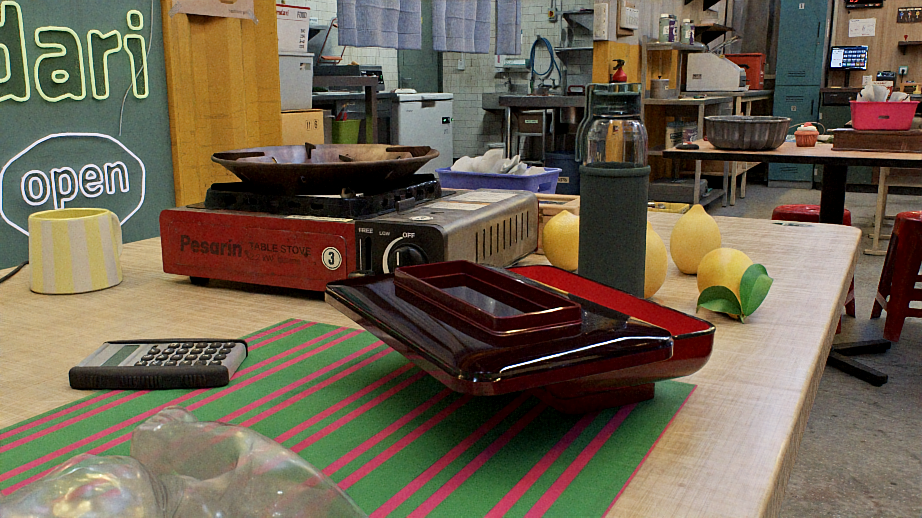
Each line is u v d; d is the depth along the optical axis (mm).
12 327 793
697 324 601
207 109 2241
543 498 462
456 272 664
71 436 546
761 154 2473
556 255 989
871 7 7350
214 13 2181
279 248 881
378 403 599
